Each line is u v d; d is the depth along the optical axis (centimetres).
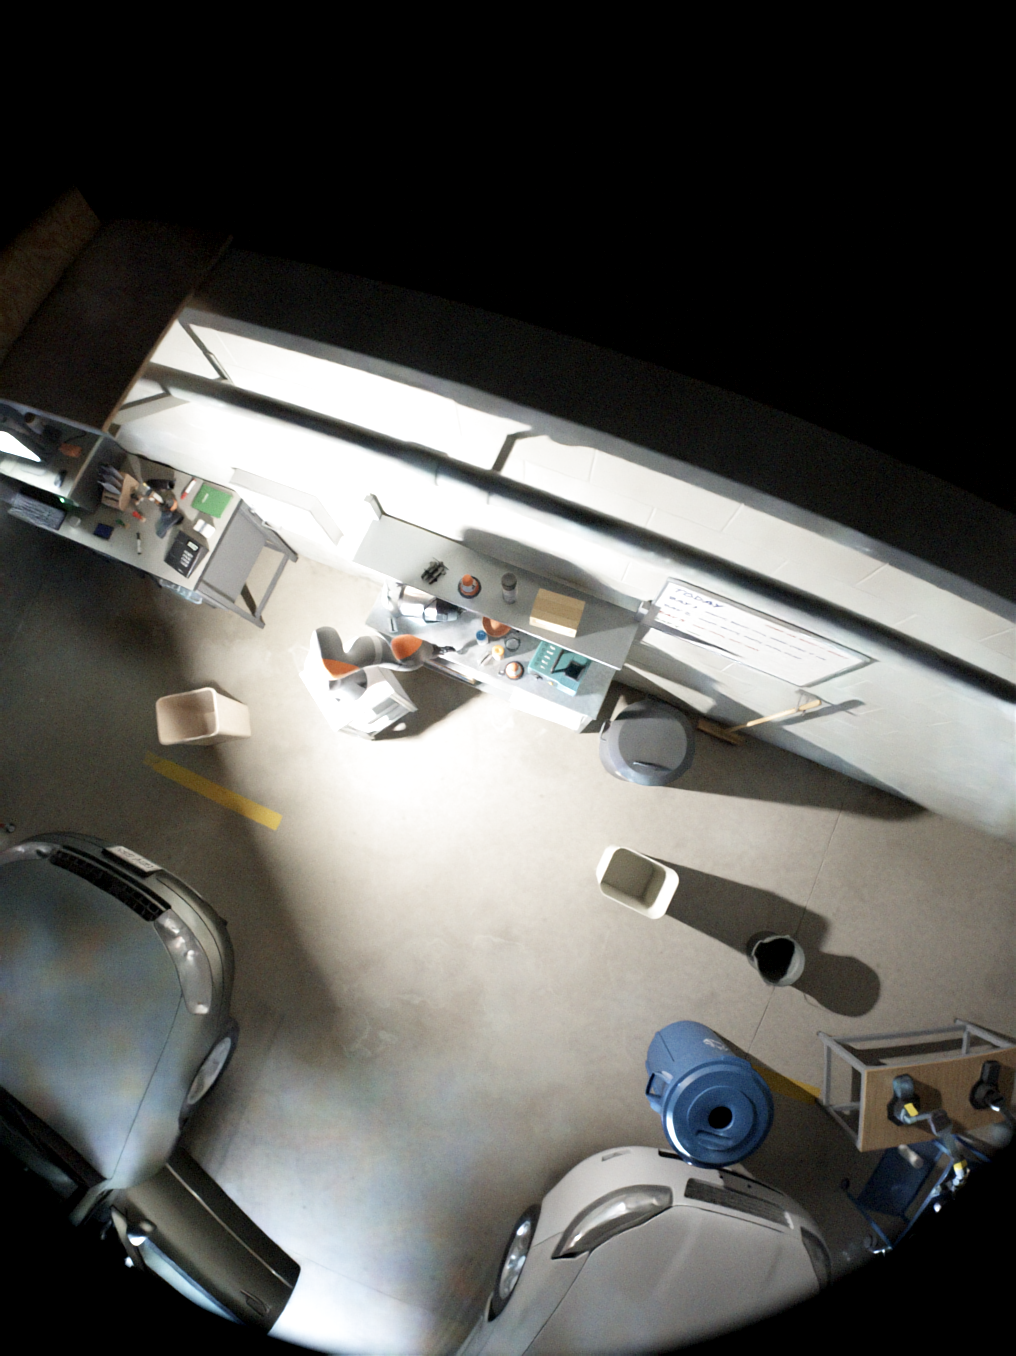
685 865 365.1
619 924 361.5
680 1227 260.1
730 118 463.2
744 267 432.1
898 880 356.4
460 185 458.2
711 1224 260.5
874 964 349.1
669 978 354.9
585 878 366.9
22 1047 274.2
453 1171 341.9
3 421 288.8
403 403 167.7
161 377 167.9
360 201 460.7
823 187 444.9
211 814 384.3
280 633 401.5
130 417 160.0
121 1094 273.4
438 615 290.4
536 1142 342.8
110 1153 264.6
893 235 434.1
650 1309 243.7
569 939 361.6
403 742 385.7
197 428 249.9
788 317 423.0
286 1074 355.9
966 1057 282.2
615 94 473.0
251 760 388.7
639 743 306.7
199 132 494.6
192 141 492.3
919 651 143.8
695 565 150.5
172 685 399.6
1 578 421.1
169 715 356.0
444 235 449.3
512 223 448.3
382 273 445.7
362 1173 343.8
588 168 455.7
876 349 415.8
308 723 390.8
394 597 307.0
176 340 178.7
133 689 400.7
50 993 283.5
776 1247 255.0
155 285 151.2
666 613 235.6
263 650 400.2
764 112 464.7
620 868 364.6
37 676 406.4
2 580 420.7
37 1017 279.3
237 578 357.6
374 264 447.8
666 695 367.0
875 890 356.3
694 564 150.5
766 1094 276.4
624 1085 345.9
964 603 142.9
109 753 394.4
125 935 297.2
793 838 364.3
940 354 413.3
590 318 429.5
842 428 406.2
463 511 225.2
